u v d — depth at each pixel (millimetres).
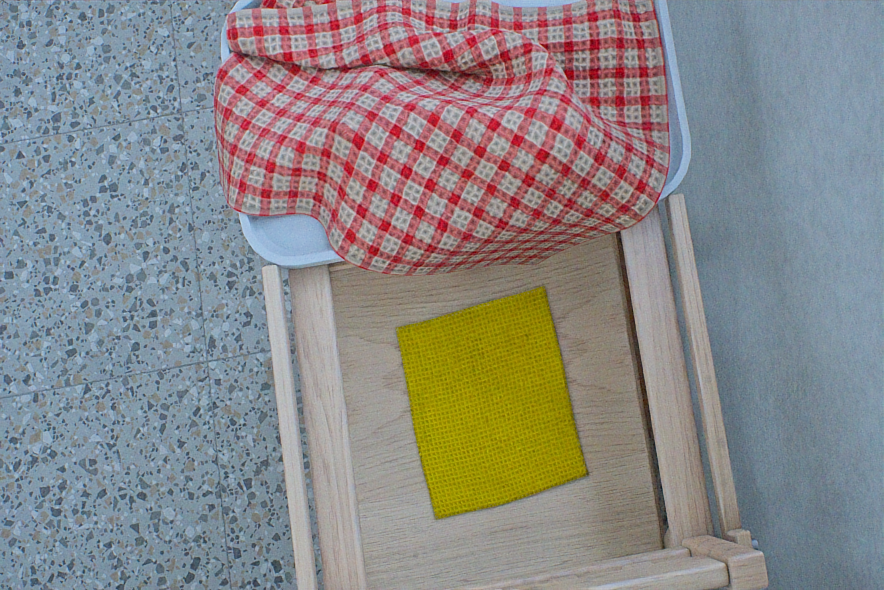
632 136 924
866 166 779
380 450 1107
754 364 1143
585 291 1130
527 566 1088
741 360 1193
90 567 1638
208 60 1757
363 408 1113
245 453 1662
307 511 899
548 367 1115
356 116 875
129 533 1645
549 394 1111
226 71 944
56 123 1743
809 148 890
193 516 1649
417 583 1087
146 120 1743
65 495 1655
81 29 1767
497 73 942
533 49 912
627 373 1117
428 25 965
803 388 991
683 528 909
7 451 1665
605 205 913
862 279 815
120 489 1655
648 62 956
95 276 1705
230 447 1664
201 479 1657
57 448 1665
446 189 906
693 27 1201
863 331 828
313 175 910
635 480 1100
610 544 1091
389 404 1114
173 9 1771
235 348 1687
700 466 917
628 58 950
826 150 852
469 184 902
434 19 967
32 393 1679
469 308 1125
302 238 940
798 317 977
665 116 951
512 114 876
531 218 914
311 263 924
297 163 900
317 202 930
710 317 1308
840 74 803
